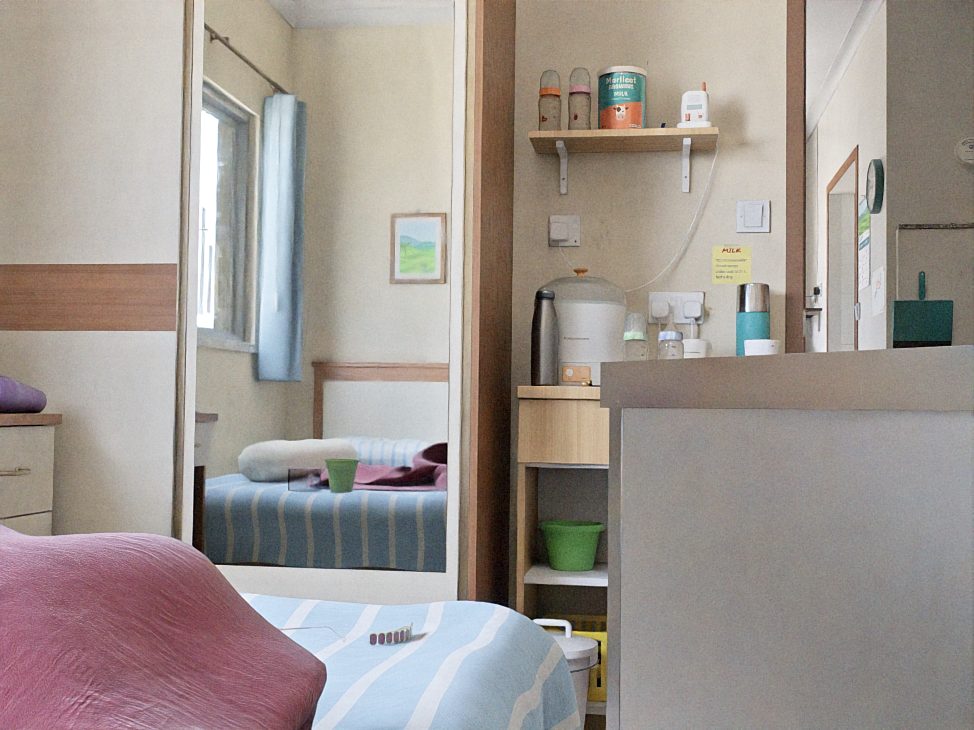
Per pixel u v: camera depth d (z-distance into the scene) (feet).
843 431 5.715
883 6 17.355
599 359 9.430
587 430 9.132
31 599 2.654
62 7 9.231
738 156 10.185
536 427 9.192
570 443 9.148
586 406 9.141
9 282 9.198
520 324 10.408
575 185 10.384
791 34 10.146
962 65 16.941
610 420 7.291
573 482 10.205
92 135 9.151
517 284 10.426
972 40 16.934
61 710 2.418
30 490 8.474
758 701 6.145
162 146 9.062
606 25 10.400
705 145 10.023
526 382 10.379
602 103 9.872
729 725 6.323
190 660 2.772
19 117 9.248
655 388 6.828
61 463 9.082
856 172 19.534
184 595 2.927
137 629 2.751
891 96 17.070
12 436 8.233
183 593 2.931
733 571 6.334
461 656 3.959
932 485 5.269
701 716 6.513
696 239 10.210
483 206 8.675
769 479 6.127
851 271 22.785
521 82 10.492
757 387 6.122
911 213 16.964
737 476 6.330
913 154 16.993
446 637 4.501
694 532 6.609
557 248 10.386
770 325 10.088
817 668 5.809
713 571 6.467
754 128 10.174
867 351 5.515
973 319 16.602
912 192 16.974
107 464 9.026
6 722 2.397
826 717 5.751
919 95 17.013
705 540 6.530
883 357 5.434
